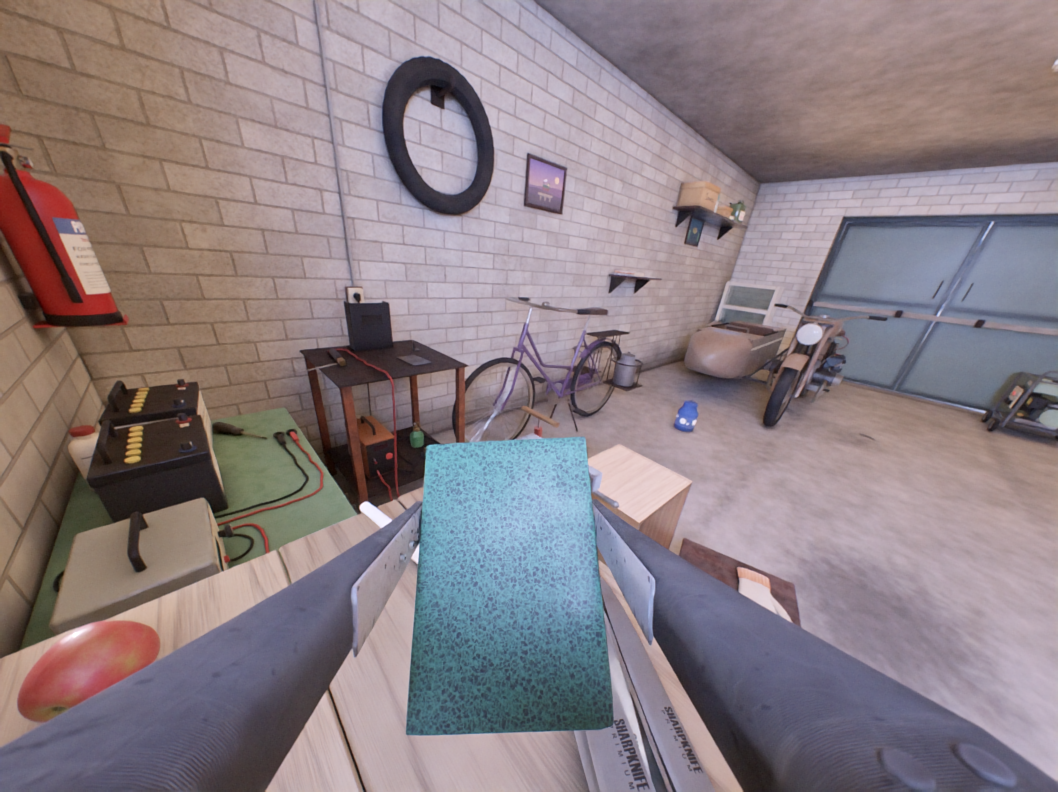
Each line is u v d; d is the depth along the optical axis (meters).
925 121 2.868
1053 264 3.708
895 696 0.051
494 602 0.123
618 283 3.330
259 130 1.384
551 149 2.368
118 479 0.698
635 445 2.660
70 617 0.477
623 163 2.915
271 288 1.588
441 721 0.111
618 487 1.390
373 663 0.340
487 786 0.268
